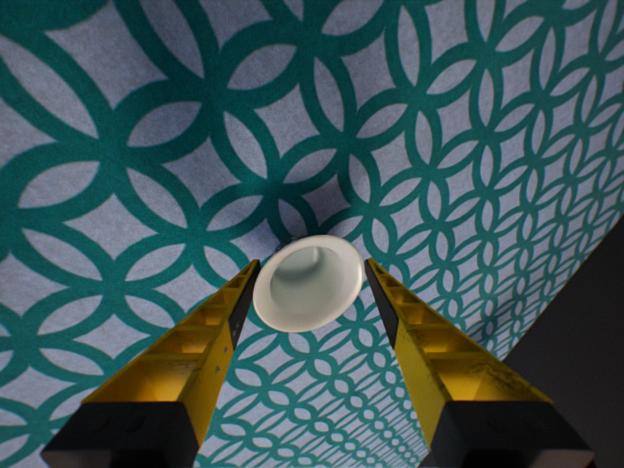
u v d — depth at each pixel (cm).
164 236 16.3
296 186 18.1
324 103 16.1
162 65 12.5
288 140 16.4
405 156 20.3
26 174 12.6
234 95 14.2
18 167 12.4
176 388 9.5
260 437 32.1
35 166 12.6
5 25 10.3
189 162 14.9
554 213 32.8
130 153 13.7
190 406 7.7
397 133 19.0
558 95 23.3
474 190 25.2
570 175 30.1
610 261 41.0
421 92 18.2
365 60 15.8
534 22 18.9
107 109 12.5
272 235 19.2
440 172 22.4
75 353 17.9
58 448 6.3
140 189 14.6
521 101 22.0
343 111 16.8
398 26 15.6
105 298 16.8
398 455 57.1
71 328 16.9
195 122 14.1
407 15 15.5
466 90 19.5
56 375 18.1
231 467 32.9
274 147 16.3
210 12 12.3
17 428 18.9
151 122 13.4
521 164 25.9
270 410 30.1
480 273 33.2
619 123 28.7
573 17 20.0
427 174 22.0
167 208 15.6
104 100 12.4
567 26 20.2
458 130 21.0
